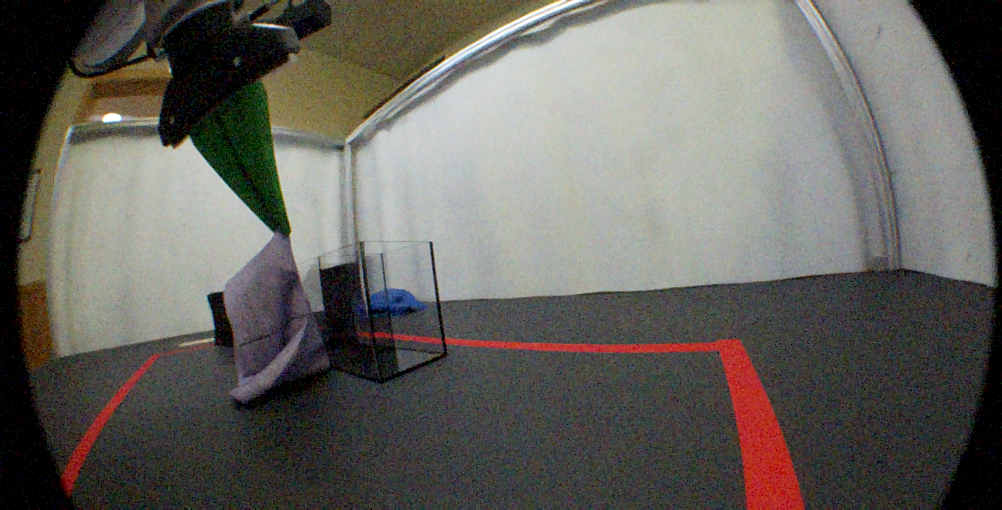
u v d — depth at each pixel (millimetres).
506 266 711
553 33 577
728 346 169
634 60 488
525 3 1264
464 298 817
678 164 481
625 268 559
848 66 182
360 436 120
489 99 699
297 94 1243
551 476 87
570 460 94
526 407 144
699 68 414
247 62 101
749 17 313
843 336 114
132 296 381
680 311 307
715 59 394
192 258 587
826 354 105
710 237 466
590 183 596
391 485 85
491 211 719
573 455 97
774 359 128
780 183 377
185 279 568
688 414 106
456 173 791
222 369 224
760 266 411
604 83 532
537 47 608
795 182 360
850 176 273
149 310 438
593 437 107
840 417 57
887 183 193
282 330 188
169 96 87
